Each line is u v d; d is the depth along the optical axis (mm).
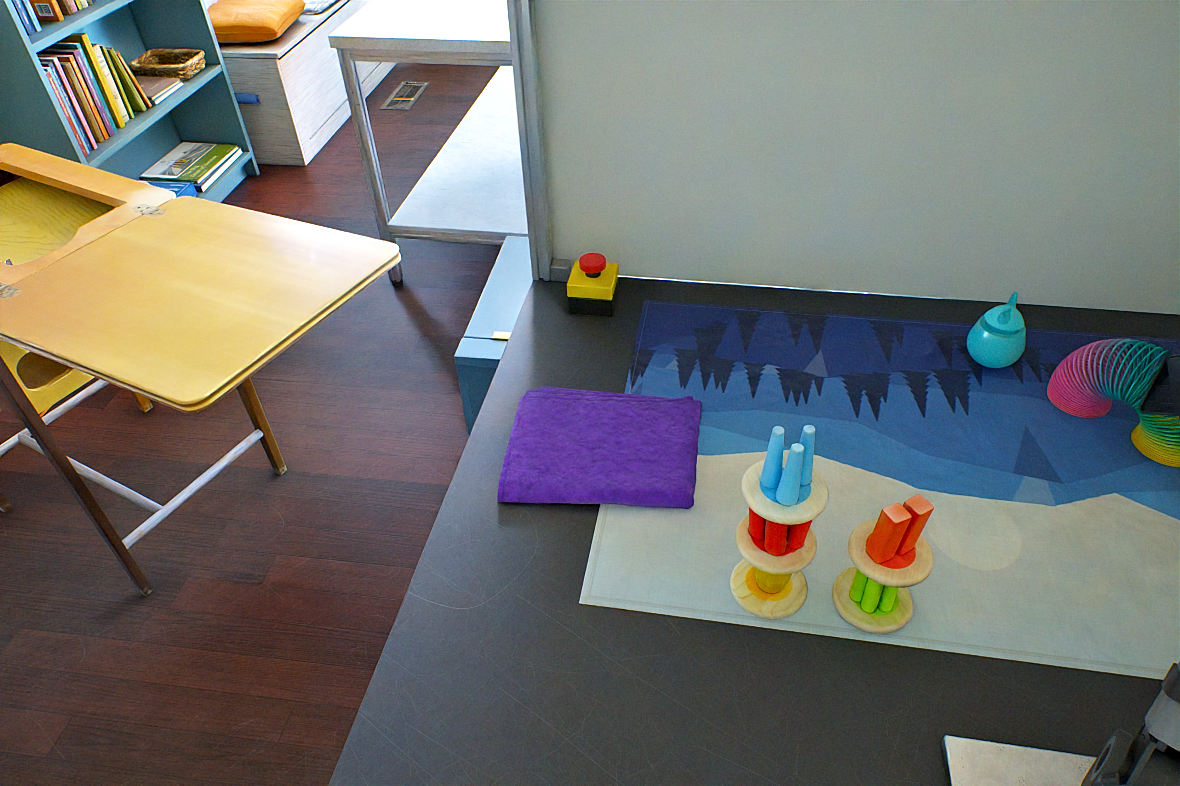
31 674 1643
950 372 1112
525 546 914
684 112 1122
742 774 718
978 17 983
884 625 811
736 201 1196
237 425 2178
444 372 2317
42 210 1632
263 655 1659
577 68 1107
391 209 3042
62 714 1576
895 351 1149
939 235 1176
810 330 1192
